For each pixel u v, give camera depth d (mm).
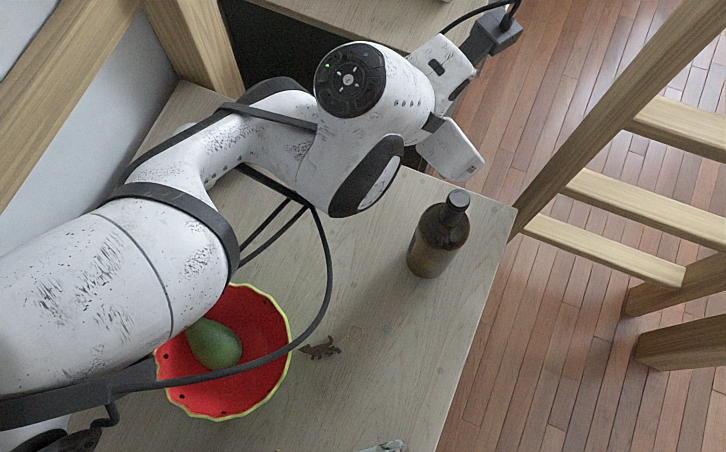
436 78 606
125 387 350
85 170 963
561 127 1889
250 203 996
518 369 1632
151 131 1039
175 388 837
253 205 995
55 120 785
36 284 325
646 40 2003
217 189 1004
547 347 1654
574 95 1929
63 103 787
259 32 1200
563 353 1649
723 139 895
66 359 328
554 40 1999
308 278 953
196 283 388
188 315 395
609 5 2049
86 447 367
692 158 1858
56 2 767
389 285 952
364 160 531
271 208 994
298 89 585
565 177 1119
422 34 1069
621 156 1857
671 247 1758
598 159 1852
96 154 975
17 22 722
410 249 888
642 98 836
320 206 563
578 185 1182
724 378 1635
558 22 2024
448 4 1091
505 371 1629
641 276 1432
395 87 495
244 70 1382
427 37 1067
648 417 1596
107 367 355
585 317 1684
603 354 1650
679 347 1432
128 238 364
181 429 874
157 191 404
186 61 1040
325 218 989
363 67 488
